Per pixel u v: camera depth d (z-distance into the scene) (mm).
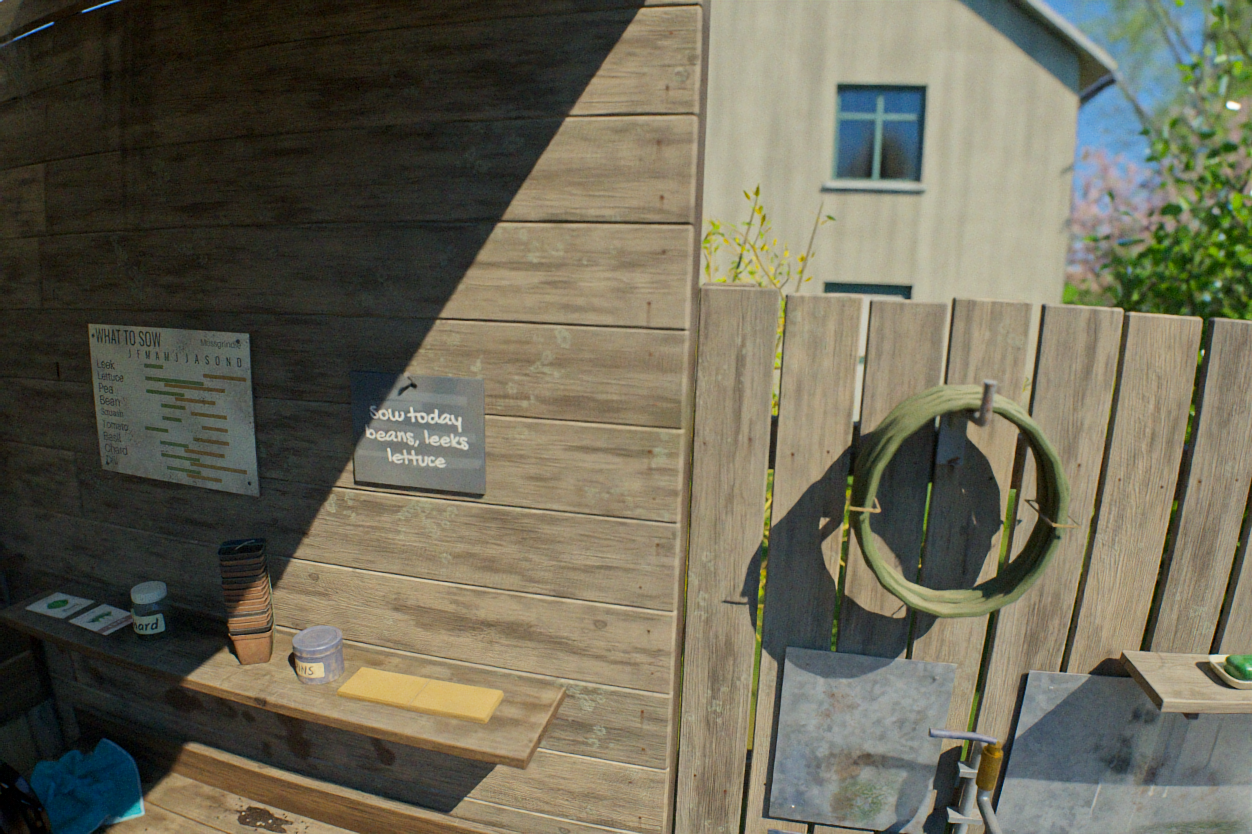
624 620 1063
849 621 1083
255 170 1052
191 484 1191
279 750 1285
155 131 1081
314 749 1260
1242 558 935
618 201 943
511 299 1002
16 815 920
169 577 1259
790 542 1079
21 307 1226
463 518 1089
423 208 1004
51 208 1163
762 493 1073
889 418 964
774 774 1153
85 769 1236
